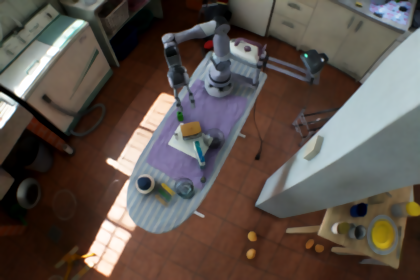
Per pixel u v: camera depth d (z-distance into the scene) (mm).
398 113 375
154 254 1768
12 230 1615
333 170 718
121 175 1984
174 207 1052
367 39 1789
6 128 1213
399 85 403
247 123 2161
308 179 887
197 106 1221
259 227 1856
